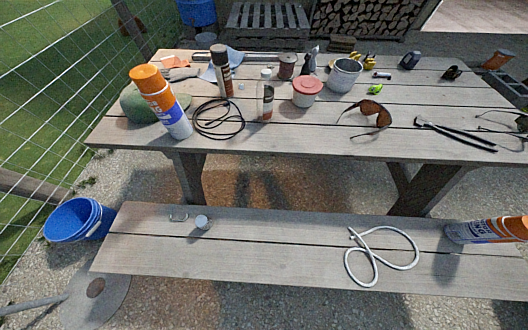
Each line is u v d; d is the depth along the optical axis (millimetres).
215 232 709
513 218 531
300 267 641
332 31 2558
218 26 2746
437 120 656
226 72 625
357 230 715
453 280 621
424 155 565
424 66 873
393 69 857
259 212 755
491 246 683
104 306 898
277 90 758
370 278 623
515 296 596
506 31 2862
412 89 764
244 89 761
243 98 733
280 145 587
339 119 657
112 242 687
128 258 656
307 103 668
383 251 672
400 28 2451
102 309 891
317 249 675
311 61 805
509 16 3246
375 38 2589
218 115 668
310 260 654
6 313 694
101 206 1047
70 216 1031
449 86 782
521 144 592
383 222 733
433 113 677
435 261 653
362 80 803
